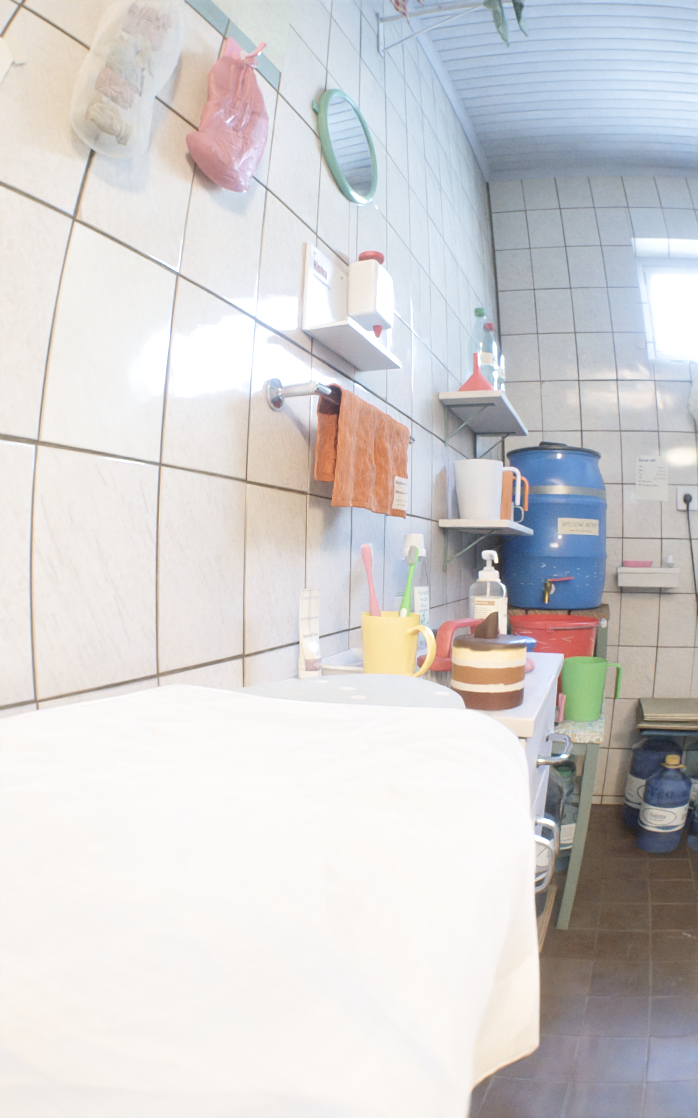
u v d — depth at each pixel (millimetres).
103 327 492
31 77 342
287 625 822
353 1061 95
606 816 2067
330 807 260
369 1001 118
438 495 1499
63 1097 69
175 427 598
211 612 665
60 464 461
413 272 1319
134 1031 99
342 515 979
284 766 318
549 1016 970
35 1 304
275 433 782
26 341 413
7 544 413
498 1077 791
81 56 385
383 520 1150
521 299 2334
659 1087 650
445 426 1545
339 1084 87
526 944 236
